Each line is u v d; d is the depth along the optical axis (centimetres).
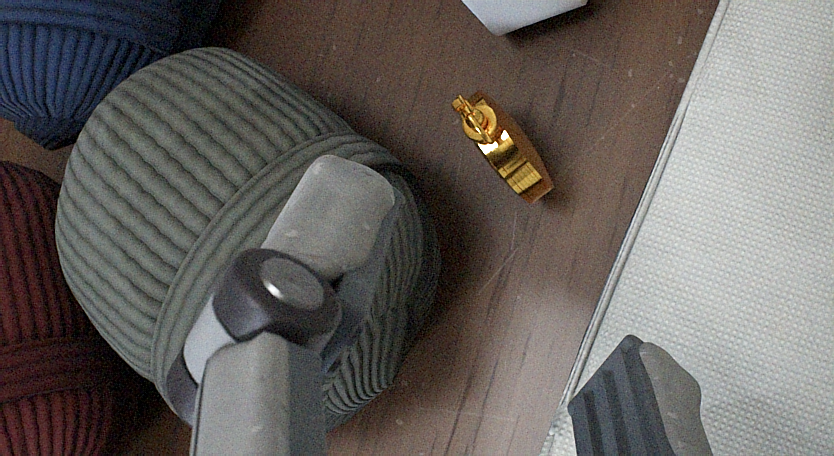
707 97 18.8
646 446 11.1
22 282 20.9
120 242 18.3
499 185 21.2
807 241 17.4
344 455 21.4
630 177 20.0
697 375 17.8
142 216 18.1
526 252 20.6
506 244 20.8
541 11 20.1
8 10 21.1
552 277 20.3
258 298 8.5
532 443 19.7
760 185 18.0
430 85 22.4
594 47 20.9
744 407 17.3
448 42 22.4
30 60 21.4
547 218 20.6
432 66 22.5
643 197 19.1
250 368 8.0
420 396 21.0
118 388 21.5
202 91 19.1
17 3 21.0
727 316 17.8
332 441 21.6
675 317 18.2
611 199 20.0
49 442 20.1
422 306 19.3
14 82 21.7
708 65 19.0
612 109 20.4
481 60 22.0
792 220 17.6
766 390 17.2
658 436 11.1
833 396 16.6
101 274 18.6
